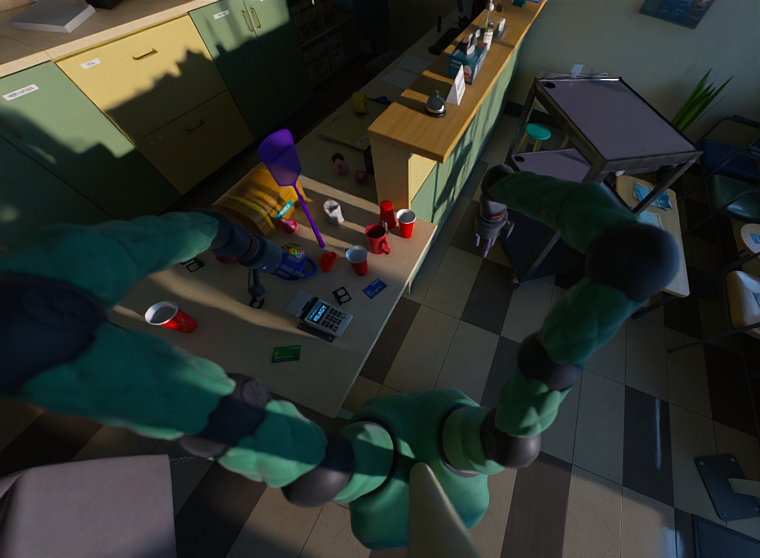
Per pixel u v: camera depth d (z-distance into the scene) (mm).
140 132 1553
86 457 1236
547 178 429
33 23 1206
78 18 1285
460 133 962
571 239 368
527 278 1793
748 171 2258
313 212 1132
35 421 1274
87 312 230
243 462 333
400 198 1111
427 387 1571
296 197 1103
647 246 285
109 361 233
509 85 2687
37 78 1177
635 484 1468
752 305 1545
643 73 2496
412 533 209
